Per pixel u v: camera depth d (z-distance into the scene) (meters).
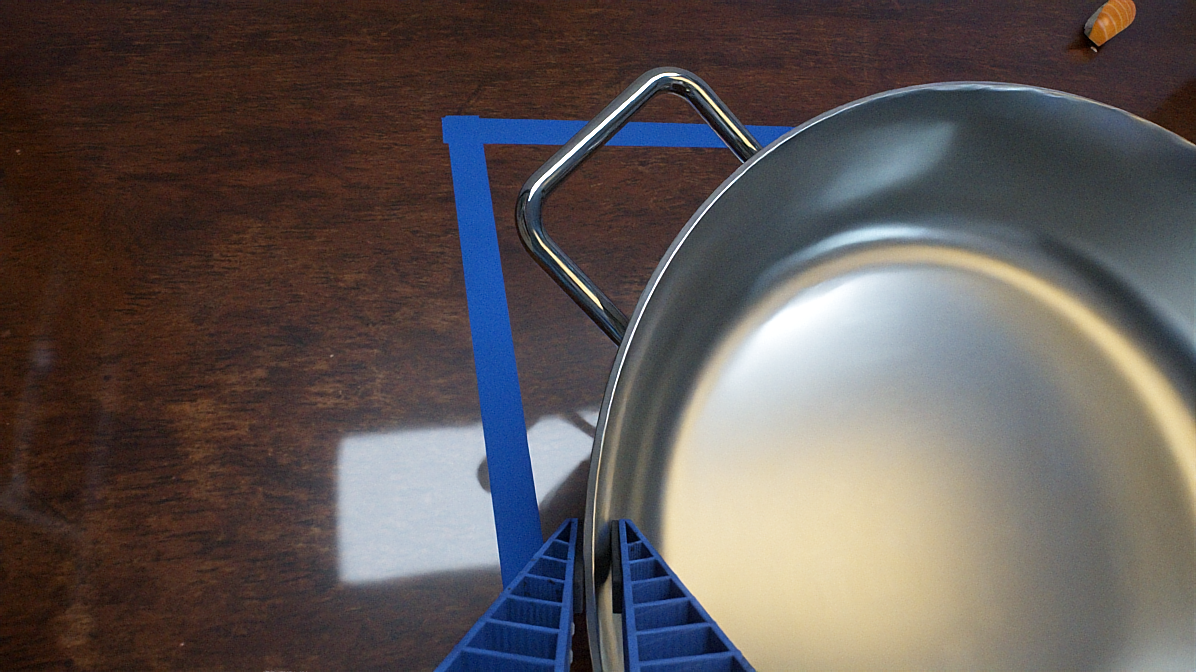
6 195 0.303
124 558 0.245
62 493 0.251
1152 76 0.537
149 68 0.352
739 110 0.420
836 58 0.464
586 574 0.148
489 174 0.360
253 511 0.261
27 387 0.266
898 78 0.467
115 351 0.280
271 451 0.273
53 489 0.251
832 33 0.477
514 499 0.282
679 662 0.109
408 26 0.401
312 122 0.354
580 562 0.150
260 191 0.329
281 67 0.368
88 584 0.239
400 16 0.404
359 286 0.315
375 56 0.385
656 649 0.119
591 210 0.361
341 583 0.255
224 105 0.349
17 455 0.254
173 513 0.255
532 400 0.305
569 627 0.126
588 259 0.346
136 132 0.332
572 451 0.297
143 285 0.295
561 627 0.120
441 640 0.253
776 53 0.454
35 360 0.272
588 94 0.402
